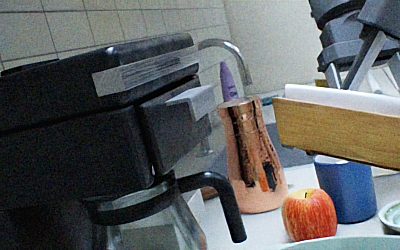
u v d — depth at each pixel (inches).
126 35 44.91
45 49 32.40
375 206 26.89
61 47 34.27
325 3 27.39
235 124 31.12
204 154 51.19
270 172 31.20
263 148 31.29
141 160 15.39
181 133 18.06
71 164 16.09
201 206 33.54
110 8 42.81
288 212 25.20
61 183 16.43
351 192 26.18
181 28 60.70
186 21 63.22
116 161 15.45
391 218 25.10
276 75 85.92
